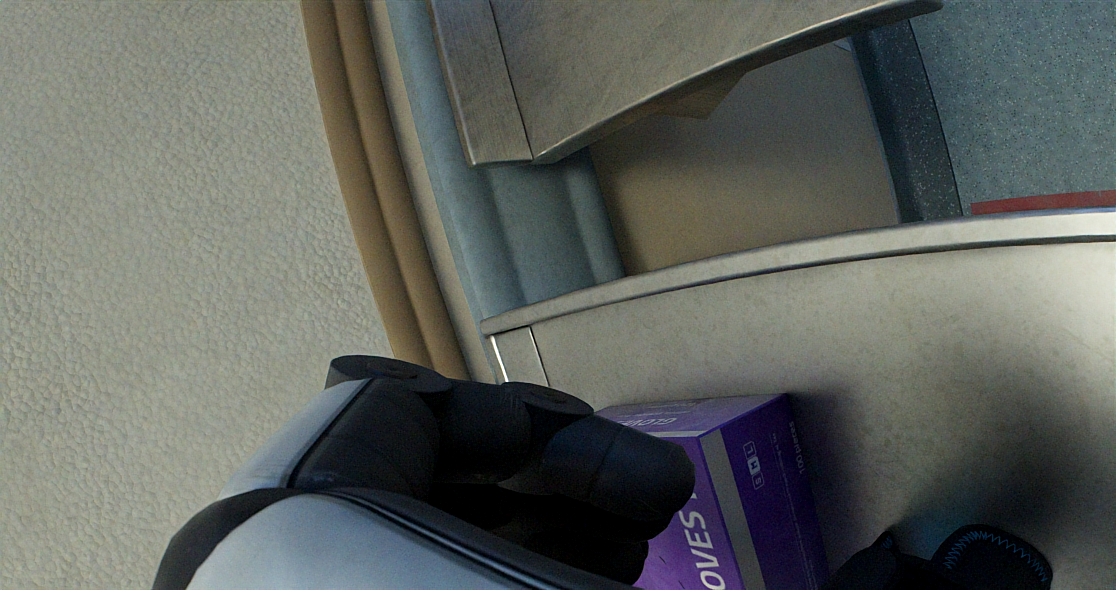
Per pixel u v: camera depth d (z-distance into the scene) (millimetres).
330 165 291
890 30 786
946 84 804
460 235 363
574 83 292
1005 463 219
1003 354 196
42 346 183
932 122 866
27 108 126
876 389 237
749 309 252
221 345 270
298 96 257
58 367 194
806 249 190
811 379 254
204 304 256
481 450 88
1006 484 223
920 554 267
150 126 192
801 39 214
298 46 241
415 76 300
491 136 317
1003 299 185
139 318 226
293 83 250
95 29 134
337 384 71
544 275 419
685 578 275
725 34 227
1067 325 176
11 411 175
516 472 99
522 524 124
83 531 217
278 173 267
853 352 234
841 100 760
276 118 252
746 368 271
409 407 69
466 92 294
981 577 213
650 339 297
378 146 307
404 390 72
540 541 136
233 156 240
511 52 301
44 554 199
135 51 162
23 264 162
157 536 254
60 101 141
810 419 265
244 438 291
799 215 701
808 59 682
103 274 202
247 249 267
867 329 225
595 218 445
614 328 308
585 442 97
